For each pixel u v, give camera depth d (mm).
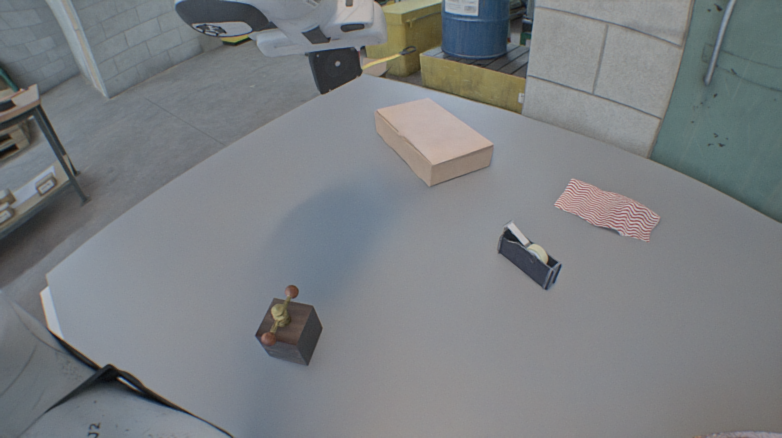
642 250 658
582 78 1086
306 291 641
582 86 1102
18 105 1530
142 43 3811
